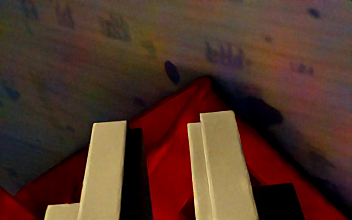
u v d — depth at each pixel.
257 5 0.365
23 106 0.551
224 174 0.105
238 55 0.396
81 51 0.466
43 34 0.475
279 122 0.417
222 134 0.117
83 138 0.538
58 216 0.116
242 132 0.412
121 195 0.103
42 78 0.511
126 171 0.112
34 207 0.640
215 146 0.113
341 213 0.431
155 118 0.461
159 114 0.456
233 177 0.104
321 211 0.423
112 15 0.427
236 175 0.105
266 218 0.110
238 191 0.101
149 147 0.488
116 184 0.105
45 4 0.452
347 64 0.361
